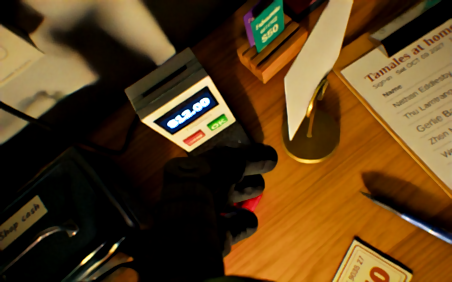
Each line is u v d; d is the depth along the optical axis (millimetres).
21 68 329
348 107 406
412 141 372
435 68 390
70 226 358
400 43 401
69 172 386
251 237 388
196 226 64
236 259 385
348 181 380
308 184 390
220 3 485
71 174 385
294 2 455
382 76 402
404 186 365
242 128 419
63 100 441
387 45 401
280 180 399
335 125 393
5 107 261
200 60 483
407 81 393
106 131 486
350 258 355
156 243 62
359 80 408
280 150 411
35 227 375
